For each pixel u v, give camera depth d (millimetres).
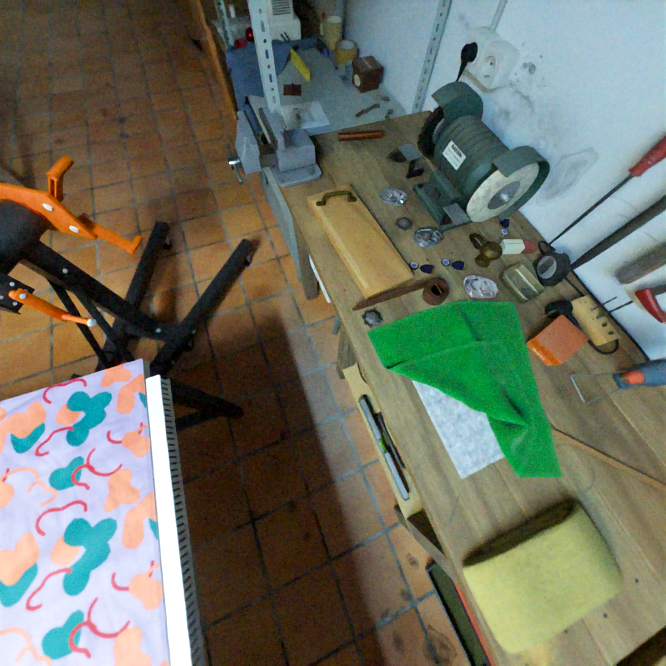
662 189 507
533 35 611
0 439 543
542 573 401
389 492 1235
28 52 2577
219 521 1168
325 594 1085
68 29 2776
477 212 606
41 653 426
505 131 744
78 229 810
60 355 1430
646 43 467
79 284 941
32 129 2139
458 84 603
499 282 661
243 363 1450
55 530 488
